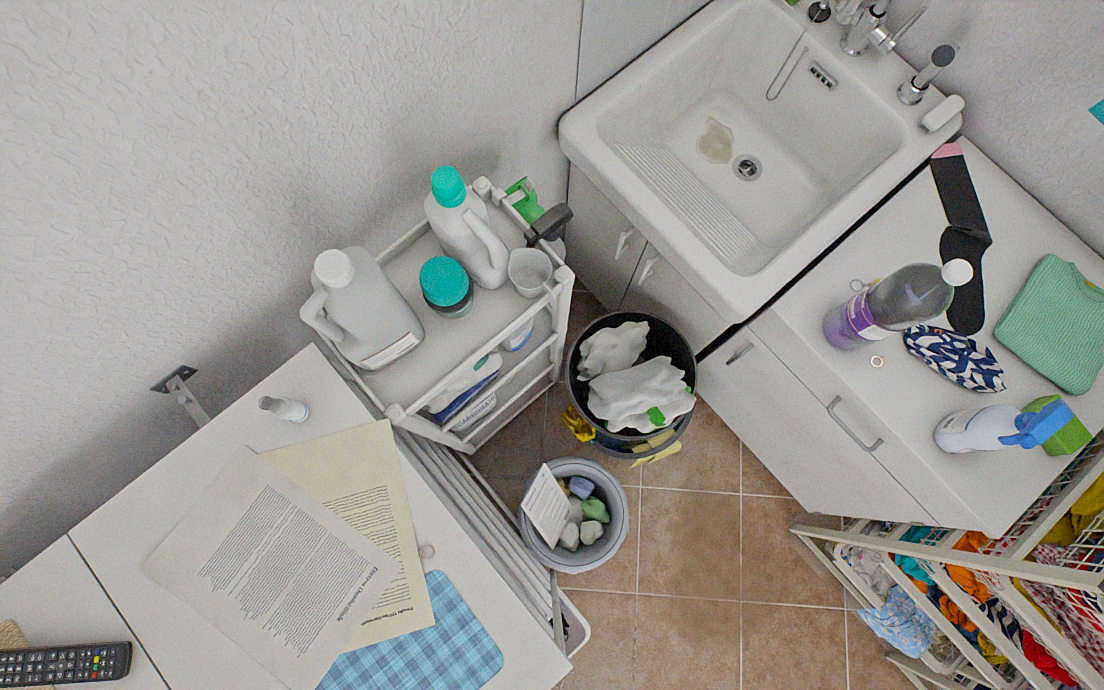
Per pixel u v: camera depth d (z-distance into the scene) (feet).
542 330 4.237
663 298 4.787
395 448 2.862
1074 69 3.208
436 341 3.136
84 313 2.341
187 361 3.085
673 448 5.251
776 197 4.720
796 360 3.944
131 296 2.445
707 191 4.524
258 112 2.166
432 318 3.164
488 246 2.726
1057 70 3.275
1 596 2.697
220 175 2.273
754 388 4.835
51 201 1.881
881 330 3.139
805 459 4.987
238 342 3.282
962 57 3.629
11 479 2.838
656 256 4.241
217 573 2.727
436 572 2.736
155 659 2.645
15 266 1.971
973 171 3.881
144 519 2.778
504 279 3.140
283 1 1.896
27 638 2.659
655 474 6.190
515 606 2.711
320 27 2.067
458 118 3.068
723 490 6.161
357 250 2.398
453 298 2.839
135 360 2.785
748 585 5.956
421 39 2.447
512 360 4.185
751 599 5.927
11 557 3.393
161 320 2.692
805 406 4.304
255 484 2.814
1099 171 3.447
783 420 4.801
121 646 2.599
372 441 2.868
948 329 3.639
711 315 4.266
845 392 3.714
